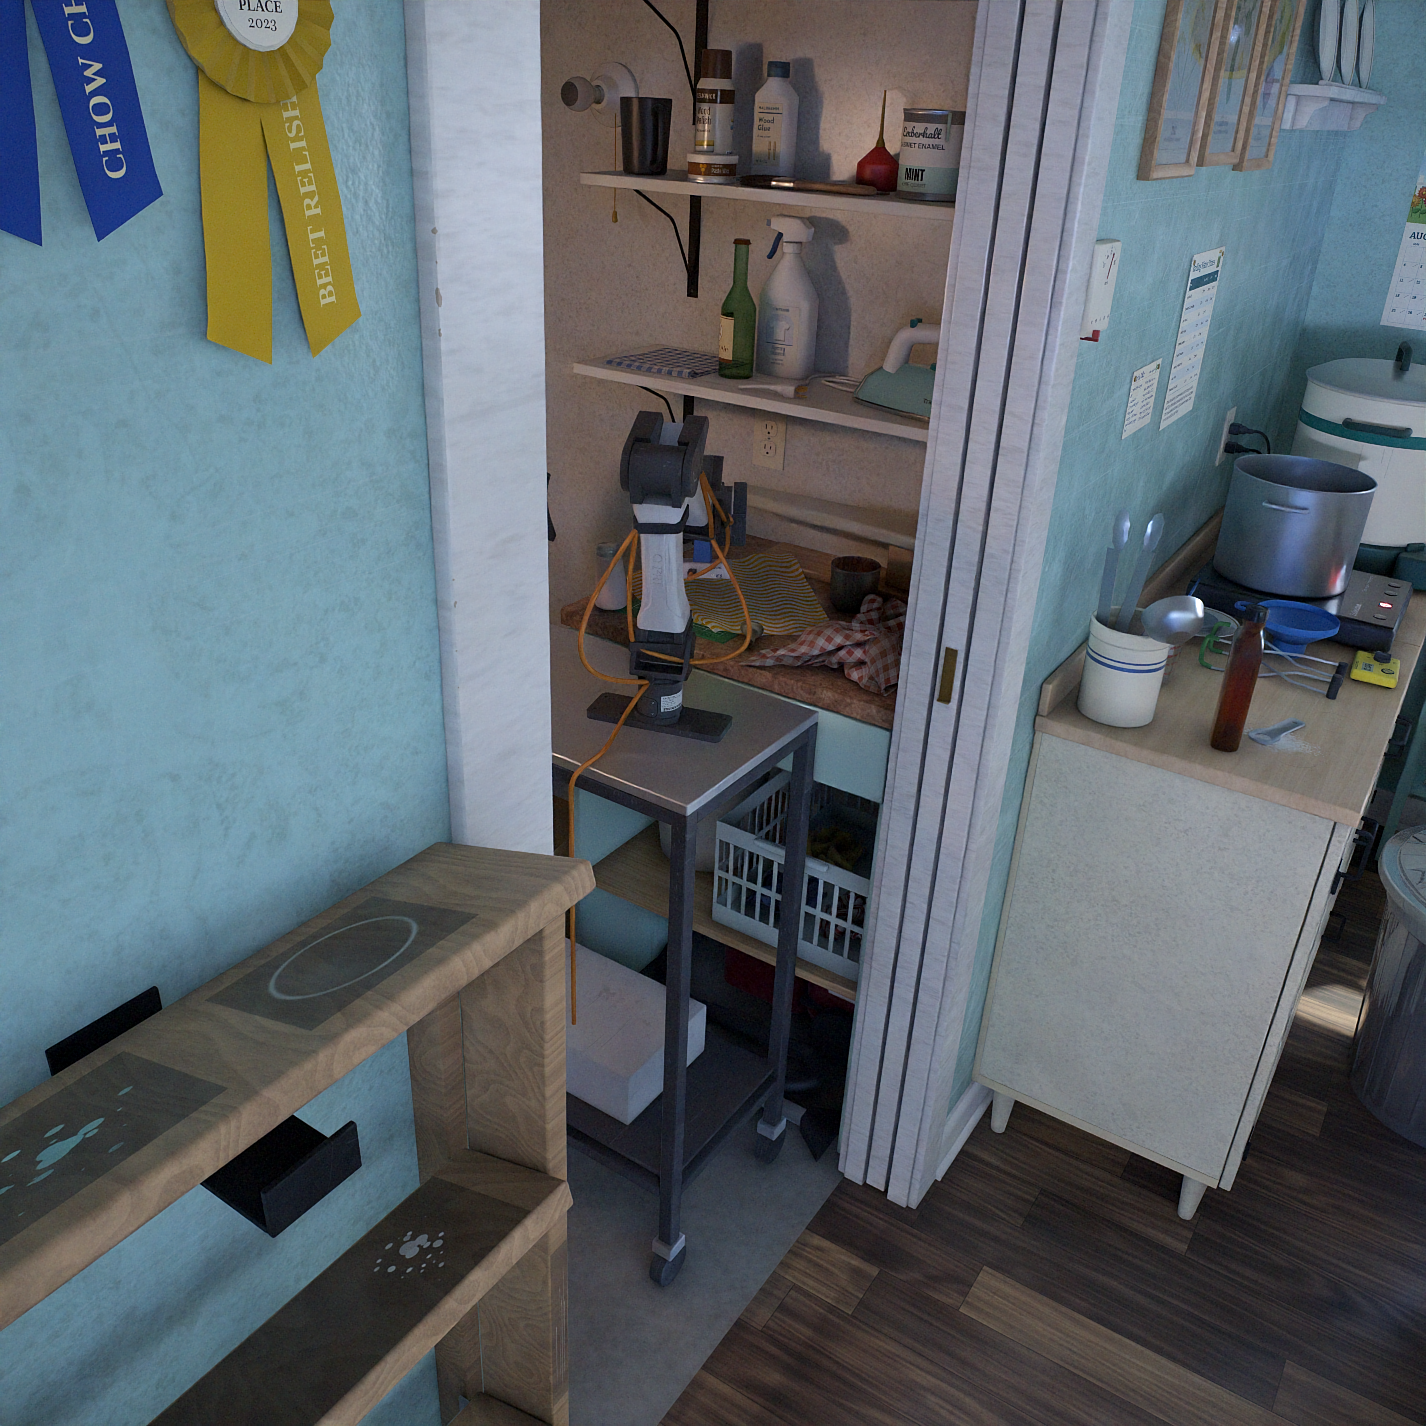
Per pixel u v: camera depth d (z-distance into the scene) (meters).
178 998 0.638
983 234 1.456
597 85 2.251
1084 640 2.037
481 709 0.755
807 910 2.095
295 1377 0.636
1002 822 1.924
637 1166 1.920
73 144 0.463
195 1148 0.490
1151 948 1.946
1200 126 1.708
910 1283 1.983
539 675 0.794
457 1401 0.948
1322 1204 2.156
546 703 0.809
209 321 0.535
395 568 0.683
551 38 2.320
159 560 0.557
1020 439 1.522
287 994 0.597
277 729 0.644
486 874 0.689
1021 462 1.532
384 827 0.735
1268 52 1.910
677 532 1.585
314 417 0.607
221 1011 0.593
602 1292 1.945
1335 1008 2.634
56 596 0.520
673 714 1.732
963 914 1.835
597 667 1.910
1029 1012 2.122
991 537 1.590
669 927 1.657
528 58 0.635
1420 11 2.662
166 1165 0.481
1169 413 2.085
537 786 0.827
